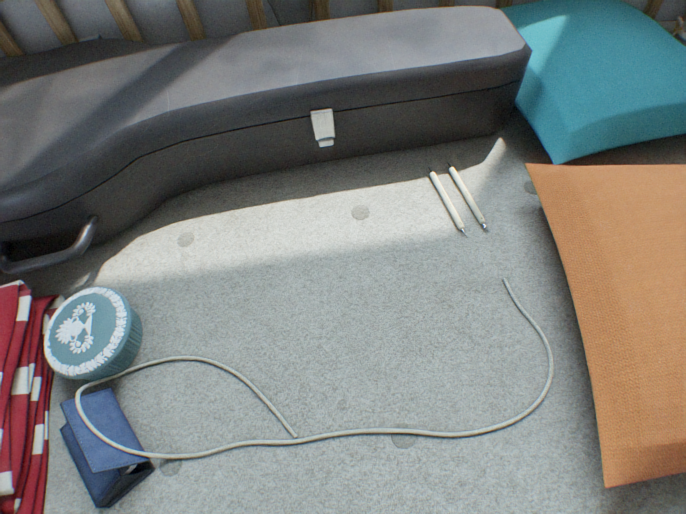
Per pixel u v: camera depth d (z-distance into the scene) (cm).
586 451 33.9
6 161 42.2
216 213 52.3
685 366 28.2
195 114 43.8
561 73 47.8
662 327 30.1
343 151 52.6
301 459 36.0
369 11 70.7
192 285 46.8
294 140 49.6
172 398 39.9
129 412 39.4
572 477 33.0
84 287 48.0
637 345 30.5
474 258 45.6
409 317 42.5
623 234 35.2
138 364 42.1
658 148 52.2
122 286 47.6
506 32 46.5
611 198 37.5
